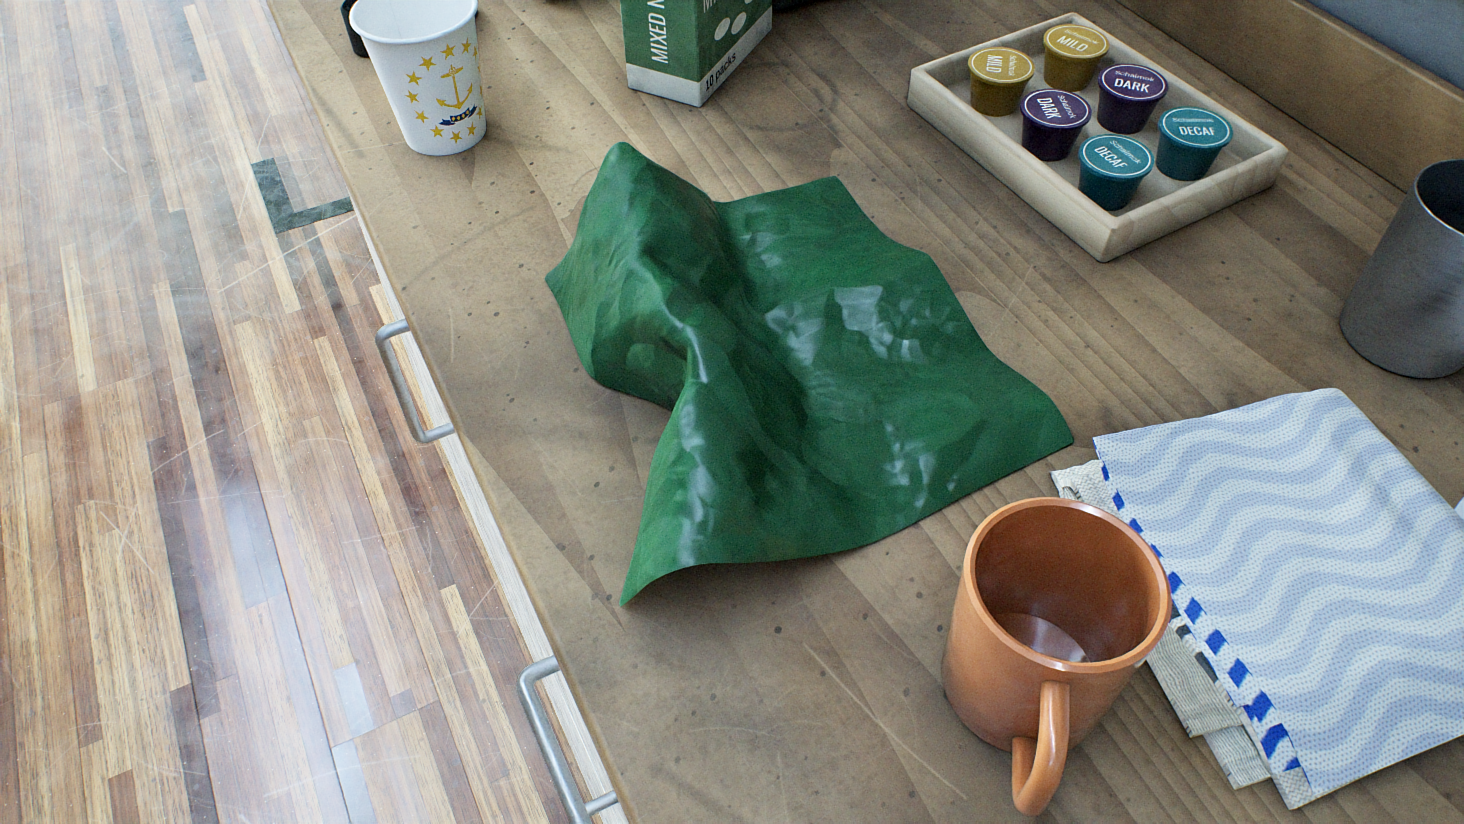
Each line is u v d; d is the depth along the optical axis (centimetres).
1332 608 45.1
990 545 41.5
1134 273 62.1
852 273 59.7
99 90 239.3
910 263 59.3
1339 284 61.2
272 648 146.6
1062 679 36.8
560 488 52.4
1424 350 54.6
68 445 171.0
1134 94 67.5
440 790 133.2
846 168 69.0
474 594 151.8
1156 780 42.4
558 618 47.6
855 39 79.4
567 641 46.8
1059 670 36.4
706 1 68.9
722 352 48.7
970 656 40.0
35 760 136.4
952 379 56.0
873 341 58.1
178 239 204.5
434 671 144.0
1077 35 72.2
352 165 70.0
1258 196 66.6
